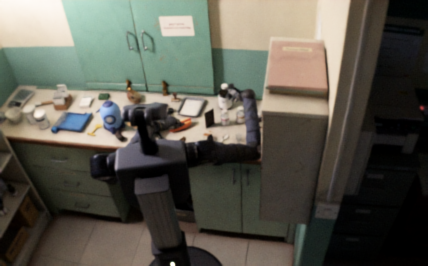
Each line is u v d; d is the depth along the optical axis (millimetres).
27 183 2734
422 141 2363
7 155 2490
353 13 952
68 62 2676
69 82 2808
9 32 2568
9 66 2778
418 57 2135
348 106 1144
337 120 1205
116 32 2396
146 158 1576
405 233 2373
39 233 2927
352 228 2355
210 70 2481
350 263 2632
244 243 2823
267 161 1448
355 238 2425
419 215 2232
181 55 2439
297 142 1355
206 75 2514
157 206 1556
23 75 2837
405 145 1933
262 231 2726
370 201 2147
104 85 2712
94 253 2827
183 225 2971
